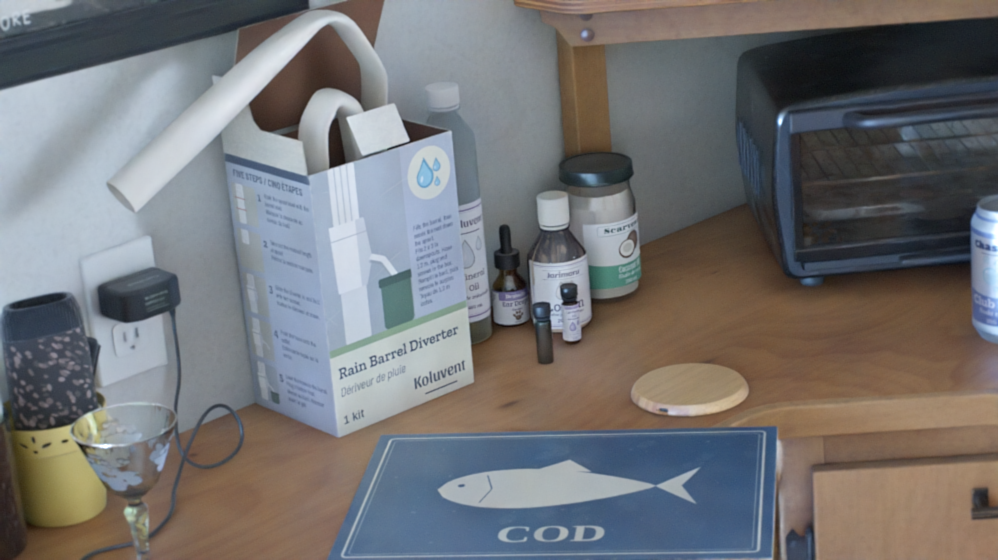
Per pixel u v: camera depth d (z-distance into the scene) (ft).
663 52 7.594
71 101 6.041
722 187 7.932
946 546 6.453
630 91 7.519
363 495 5.959
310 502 5.983
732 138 7.920
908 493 6.402
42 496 5.919
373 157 6.243
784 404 6.343
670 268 7.447
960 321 6.814
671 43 7.613
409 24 6.803
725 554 5.485
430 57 6.885
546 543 5.615
